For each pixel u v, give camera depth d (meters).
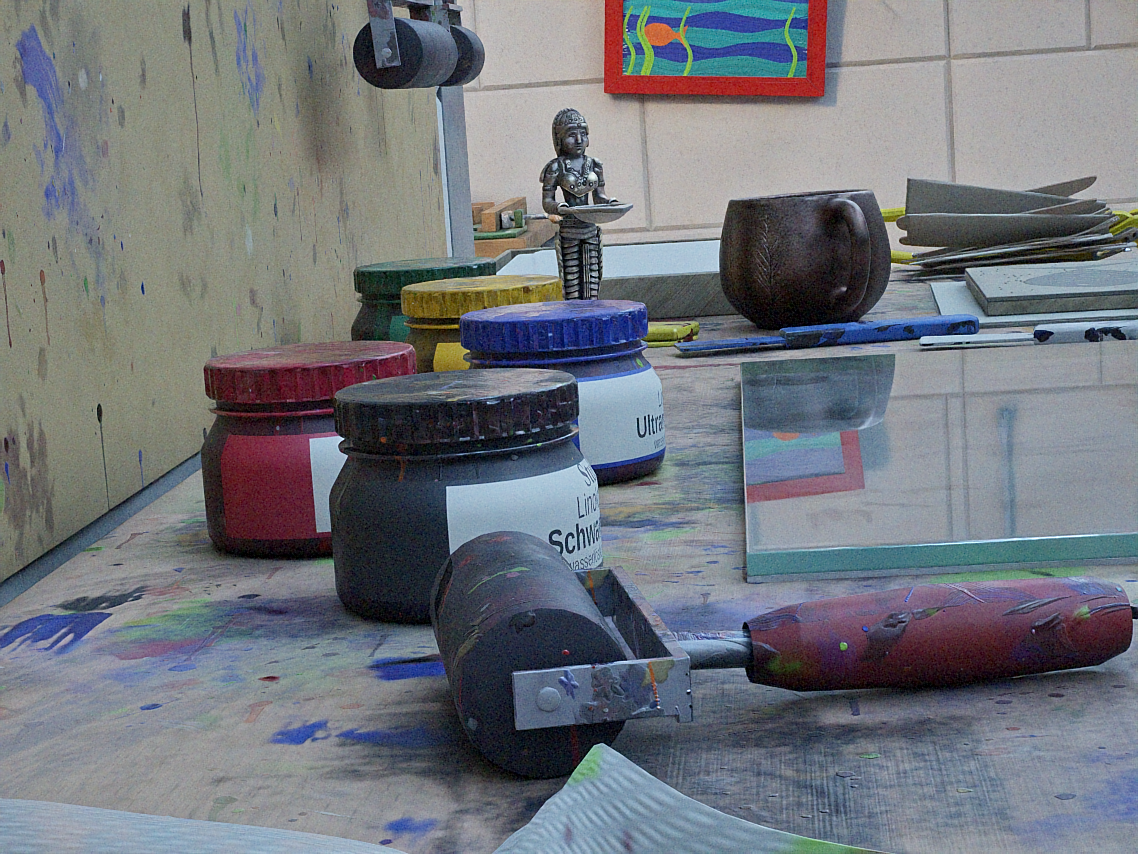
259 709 0.633
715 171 3.874
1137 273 1.519
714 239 1.911
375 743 0.593
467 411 0.710
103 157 0.966
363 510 0.720
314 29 1.427
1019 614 0.601
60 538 0.883
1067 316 1.408
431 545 0.711
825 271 1.436
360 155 1.562
